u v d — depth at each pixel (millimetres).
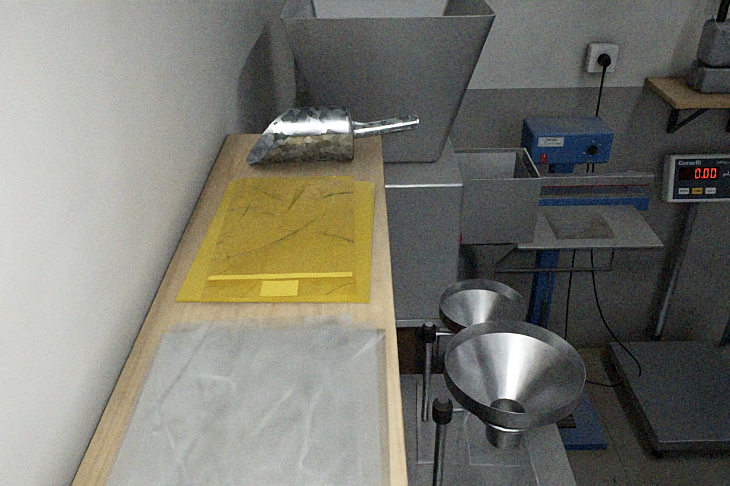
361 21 1019
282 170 901
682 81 2056
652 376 2395
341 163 918
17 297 401
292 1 1167
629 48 2050
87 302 502
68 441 466
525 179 1329
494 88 2112
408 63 1072
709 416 2226
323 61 1067
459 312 1128
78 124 491
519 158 1436
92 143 516
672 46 2048
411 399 1271
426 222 1190
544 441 1179
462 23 1023
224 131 1007
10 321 393
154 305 640
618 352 2509
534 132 1925
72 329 475
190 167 806
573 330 2640
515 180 1330
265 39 1451
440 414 828
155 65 676
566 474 1117
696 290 2542
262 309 633
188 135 799
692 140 2214
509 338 886
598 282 2517
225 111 1017
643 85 2112
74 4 487
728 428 2180
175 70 748
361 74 1085
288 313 627
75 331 480
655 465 2183
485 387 865
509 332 887
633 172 1970
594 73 2090
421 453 1151
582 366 803
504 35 2025
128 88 597
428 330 1101
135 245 609
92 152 515
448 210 1177
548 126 1962
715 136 2207
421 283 1260
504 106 2144
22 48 412
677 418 2221
